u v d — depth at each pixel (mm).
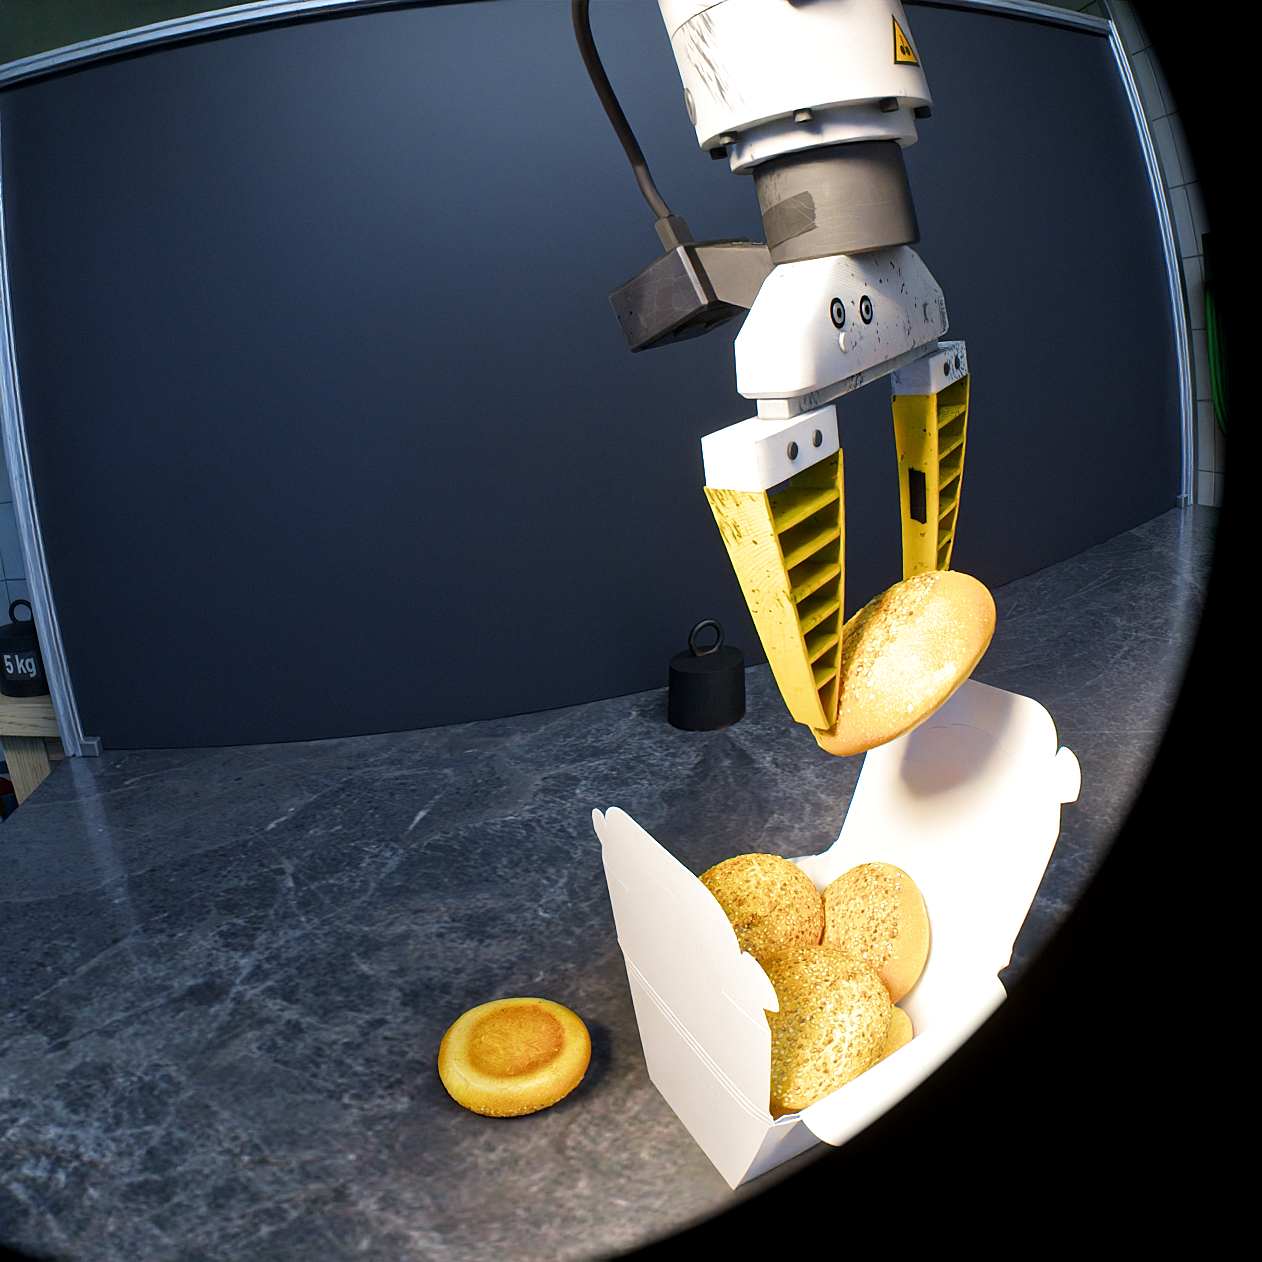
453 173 769
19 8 1470
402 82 772
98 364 803
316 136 781
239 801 662
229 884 519
